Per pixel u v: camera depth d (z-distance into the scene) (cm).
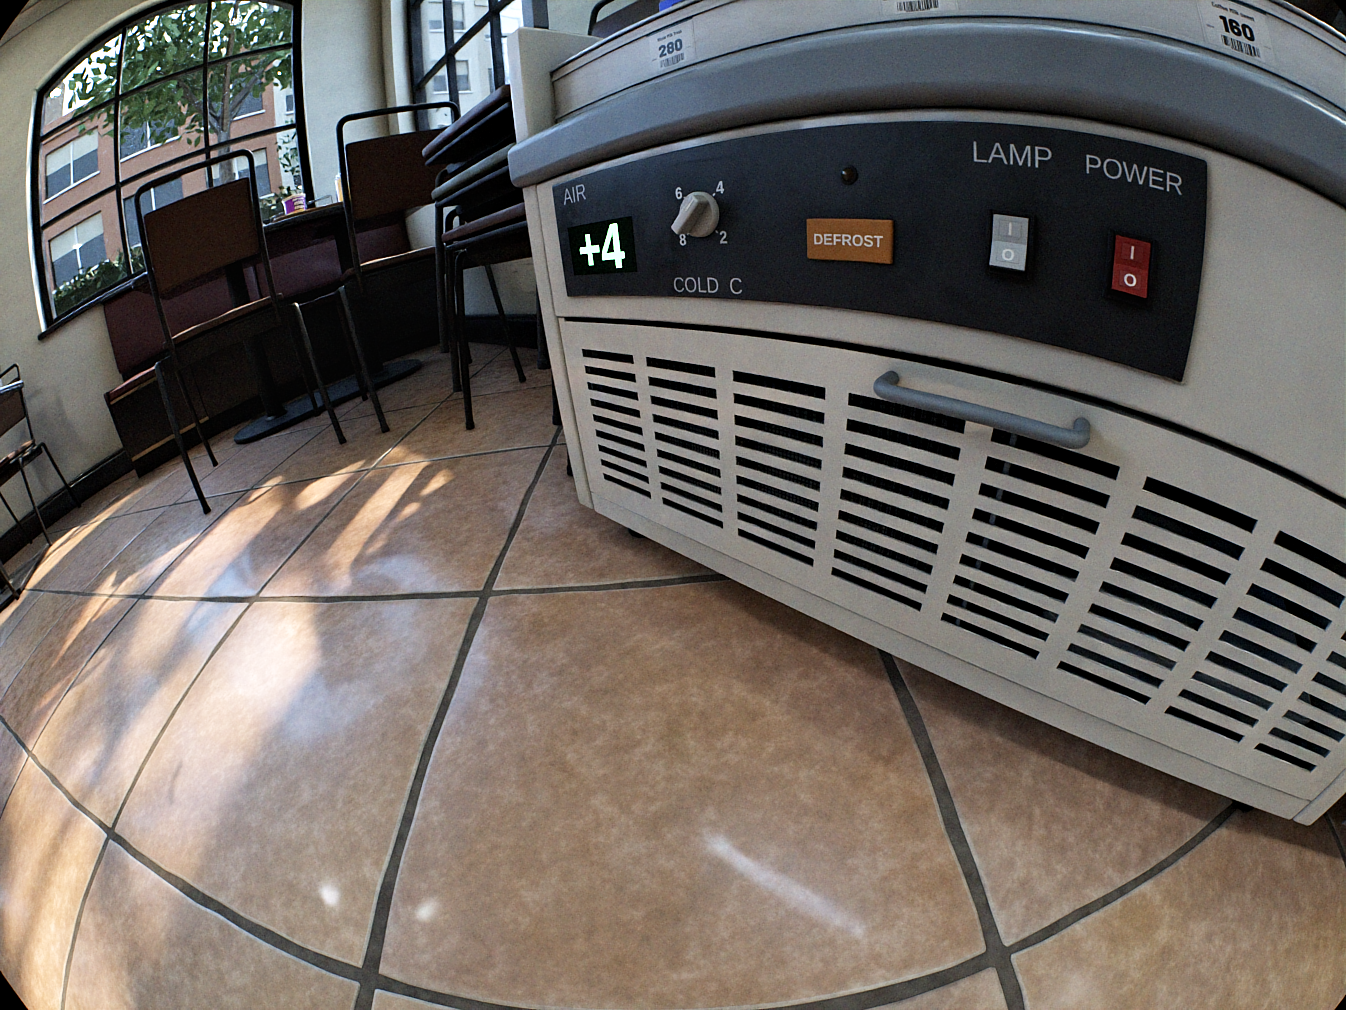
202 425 154.0
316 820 30.3
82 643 44.9
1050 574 25.2
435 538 69.4
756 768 35.8
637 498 53.4
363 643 50.4
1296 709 12.1
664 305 38.0
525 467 88.0
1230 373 13.1
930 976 19.2
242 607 56.3
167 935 14.3
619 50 31.1
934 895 24.2
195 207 63.9
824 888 26.5
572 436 57.6
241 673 44.8
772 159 25.4
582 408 53.1
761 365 34.4
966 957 19.5
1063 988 14.6
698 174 29.3
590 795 34.7
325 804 31.9
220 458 126.8
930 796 31.1
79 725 30.0
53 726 27.3
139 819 23.4
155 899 16.8
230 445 139.0
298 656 48.1
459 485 84.3
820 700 40.9
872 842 28.9
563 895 27.3
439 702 43.2
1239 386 12.9
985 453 25.6
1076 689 26.1
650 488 50.9
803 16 21.3
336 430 113.2
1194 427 15.7
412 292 214.2
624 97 28.8
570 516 71.7
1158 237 13.2
